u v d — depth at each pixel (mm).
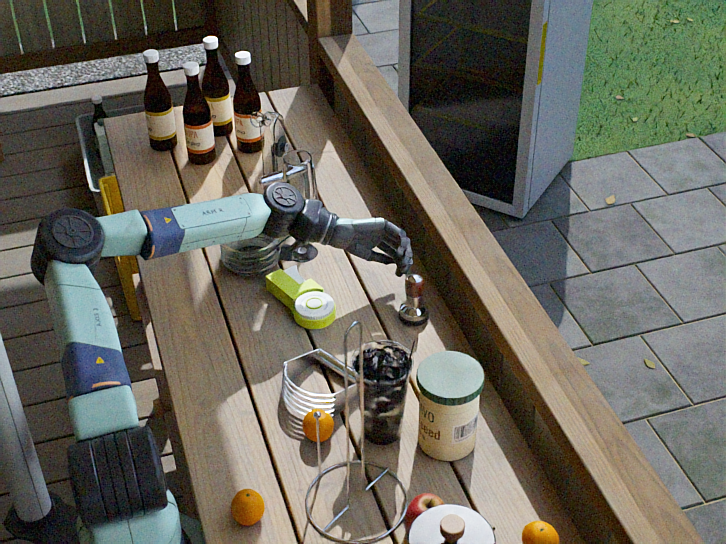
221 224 1739
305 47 2794
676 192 3678
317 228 1822
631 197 3658
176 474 2716
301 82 2928
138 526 1463
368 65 2388
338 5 2464
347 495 1536
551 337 1677
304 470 1613
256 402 1726
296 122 2411
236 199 1779
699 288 3271
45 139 3992
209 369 1786
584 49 3554
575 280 3308
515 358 1650
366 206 2151
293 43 2928
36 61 4155
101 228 1624
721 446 2771
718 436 2799
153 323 1879
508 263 1825
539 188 3601
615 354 3045
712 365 3007
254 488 1586
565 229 3515
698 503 2628
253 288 1952
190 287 1955
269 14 3173
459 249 1857
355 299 1924
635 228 3515
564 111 3575
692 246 3436
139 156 2306
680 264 3365
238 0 3650
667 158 3845
